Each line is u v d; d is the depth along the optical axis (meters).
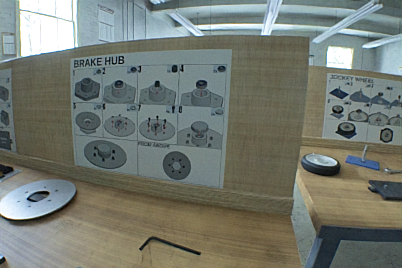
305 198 0.503
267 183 0.420
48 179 0.528
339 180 0.547
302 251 1.355
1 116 0.617
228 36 0.389
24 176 0.533
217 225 0.379
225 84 0.407
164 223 0.382
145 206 0.434
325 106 0.847
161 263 0.290
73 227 0.353
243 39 0.383
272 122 0.397
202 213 0.415
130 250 0.312
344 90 0.817
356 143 0.810
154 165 0.480
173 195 0.461
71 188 0.468
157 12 6.478
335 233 0.366
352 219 0.376
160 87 0.443
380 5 3.145
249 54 0.385
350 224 0.361
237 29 9.350
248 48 0.384
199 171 0.453
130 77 0.457
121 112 0.479
